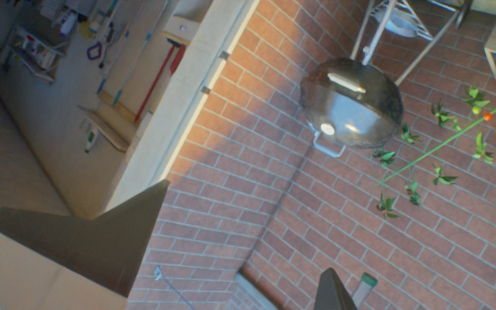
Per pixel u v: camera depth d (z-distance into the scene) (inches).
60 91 164.26
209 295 90.46
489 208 65.20
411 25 67.57
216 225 81.99
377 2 84.98
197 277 85.11
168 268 78.39
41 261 3.52
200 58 69.70
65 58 170.19
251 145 78.72
